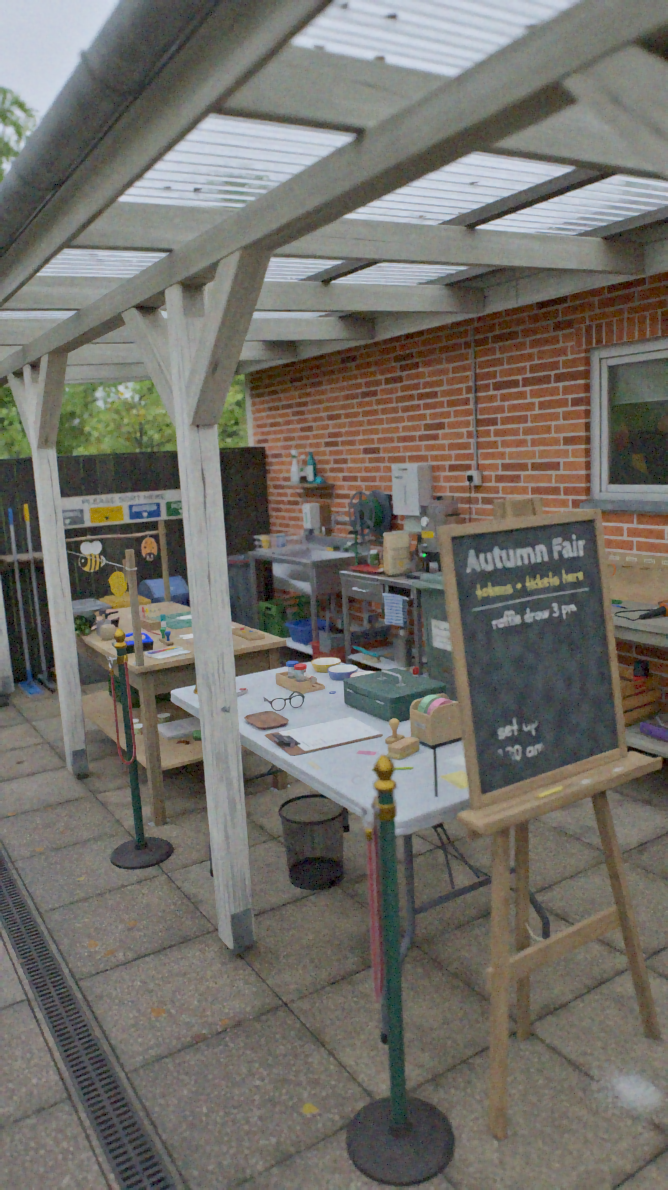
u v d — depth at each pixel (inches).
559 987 98.45
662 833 135.58
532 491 184.20
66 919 118.95
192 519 97.78
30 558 237.35
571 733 82.49
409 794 85.60
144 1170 75.92
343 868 129.87
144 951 110.21
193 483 96.56
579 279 146.21
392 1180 72.55
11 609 248.78
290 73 56.66
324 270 144.50
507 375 185.89
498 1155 75.21
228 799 103.88
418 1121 78.10
